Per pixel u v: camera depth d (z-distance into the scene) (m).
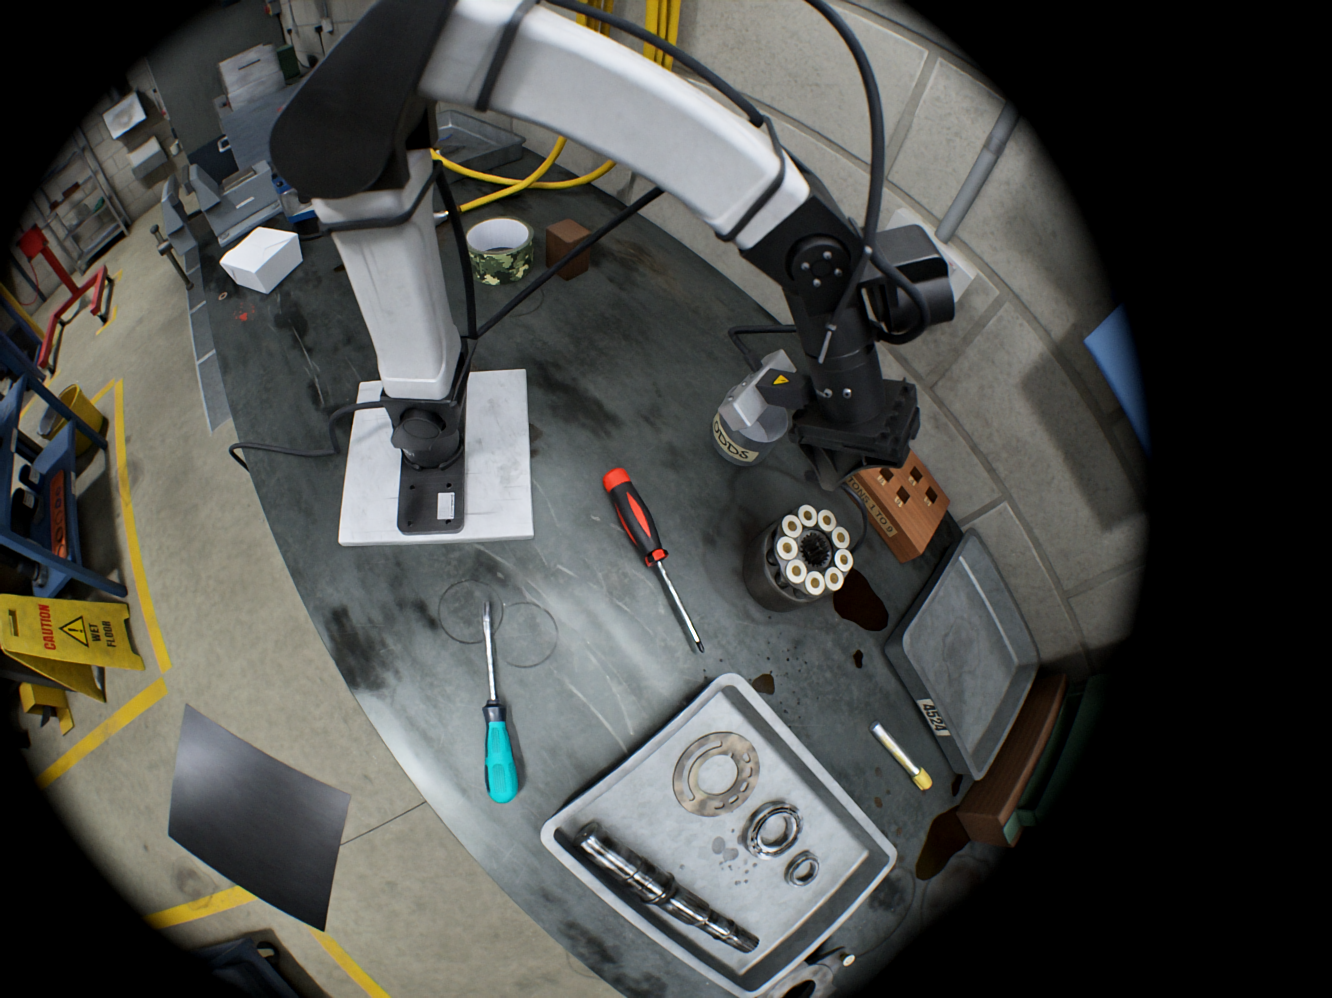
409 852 1.010
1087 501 0.285
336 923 0.856
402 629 0.448
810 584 0.390
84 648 0.916
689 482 0.523
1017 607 0.400
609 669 0.438
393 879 0.962
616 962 0.292
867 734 0.397
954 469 0.491
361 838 1.015
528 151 0.850
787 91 0.373
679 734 0.407
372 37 0.105
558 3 0.132
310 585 0.462
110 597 1.248
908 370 0.494
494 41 0.122
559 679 0.433
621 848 0.328
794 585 0.394
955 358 0.414
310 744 1.131
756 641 0.449
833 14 0.093
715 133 0.157
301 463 0.523
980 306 0.343
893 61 0.232
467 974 0.811
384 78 0.124
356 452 0.513
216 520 1.416
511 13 0.111
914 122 0.270
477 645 0.445
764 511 0.510
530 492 0.498
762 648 0.445
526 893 0.334
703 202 0.193
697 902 0.302
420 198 0.220
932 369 0.455
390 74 0.123
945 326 0.404
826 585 0.391
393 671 0.430
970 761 0.322
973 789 0.332
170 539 1.373
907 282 0.180
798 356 0.612
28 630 0.701
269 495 0.504
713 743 0.402
